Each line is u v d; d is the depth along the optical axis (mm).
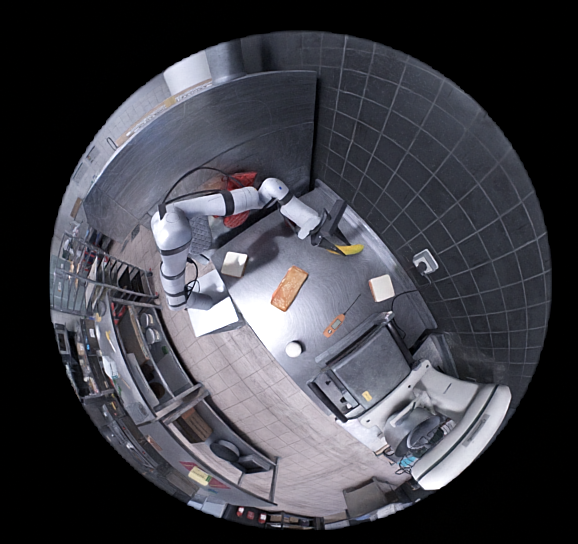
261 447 1183
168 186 318
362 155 429
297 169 644
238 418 1288
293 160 578
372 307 693
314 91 261
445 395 335
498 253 178
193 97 119
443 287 467
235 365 1441
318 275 721
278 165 561
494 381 202
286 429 1274
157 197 314
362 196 595
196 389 1344
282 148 483
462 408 203
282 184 431
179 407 1091
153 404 577
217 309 829
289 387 1404
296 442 1222
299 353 595
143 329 1274
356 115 295
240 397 1358
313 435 1253
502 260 170
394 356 471
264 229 768
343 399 545
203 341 1483
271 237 759
